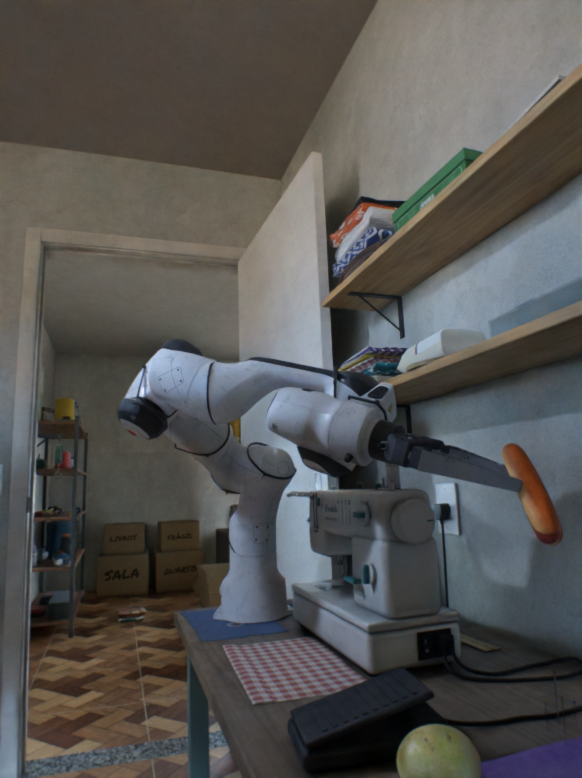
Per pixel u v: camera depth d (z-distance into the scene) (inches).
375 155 65.28
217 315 187.15
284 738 24.25
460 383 44.41
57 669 120.90
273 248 79.09
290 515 68.93
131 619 163.83
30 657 130.05
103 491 224.82
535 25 39.49
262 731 25.03
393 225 51.57
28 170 89.91
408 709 23.83
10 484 79.96
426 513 32.96
